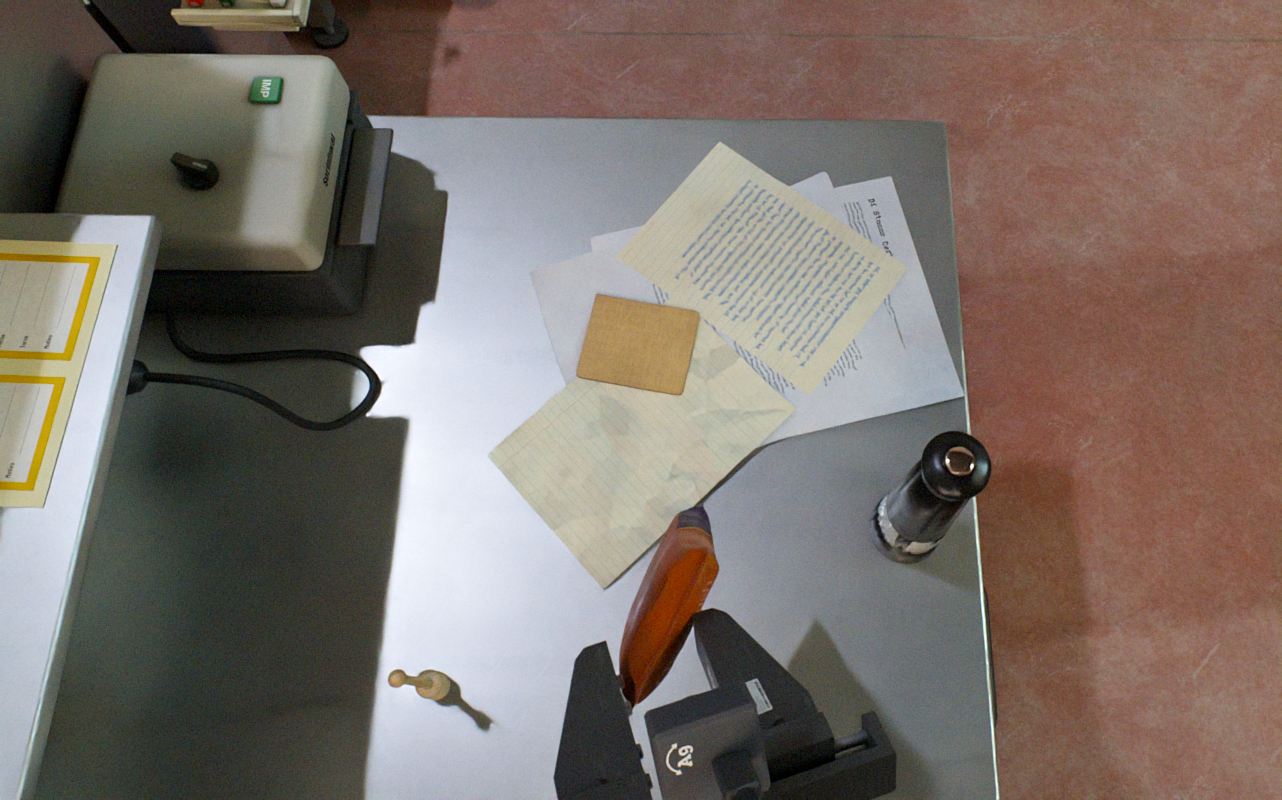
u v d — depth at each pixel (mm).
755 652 466
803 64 2046
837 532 868
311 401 903
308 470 881
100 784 791
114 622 834
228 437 891
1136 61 2059
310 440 891
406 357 919
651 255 955
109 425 620
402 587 847
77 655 825
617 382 908
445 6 2085
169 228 796
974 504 878
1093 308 1865
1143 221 1930
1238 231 1925
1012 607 1674
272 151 822
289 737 805
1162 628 1665
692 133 1006
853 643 836
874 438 898
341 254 878
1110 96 2028
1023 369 1821
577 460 886
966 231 1917
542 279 947
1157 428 1785
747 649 468
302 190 812
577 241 962
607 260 954
